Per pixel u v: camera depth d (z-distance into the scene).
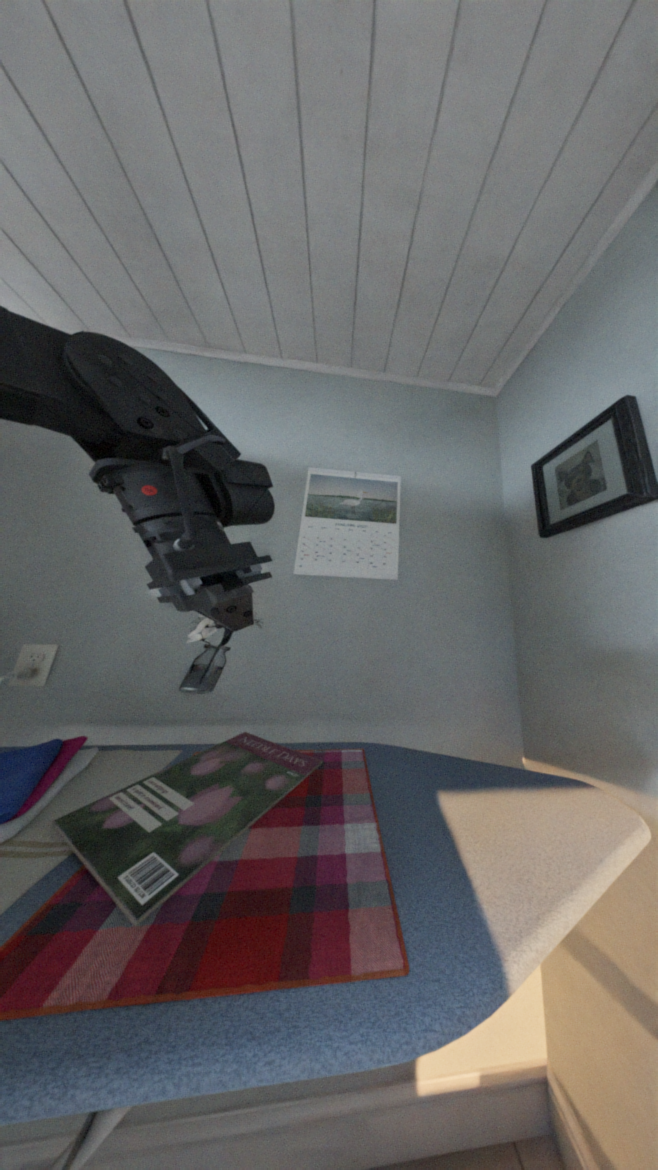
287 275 0.601
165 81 0.384
